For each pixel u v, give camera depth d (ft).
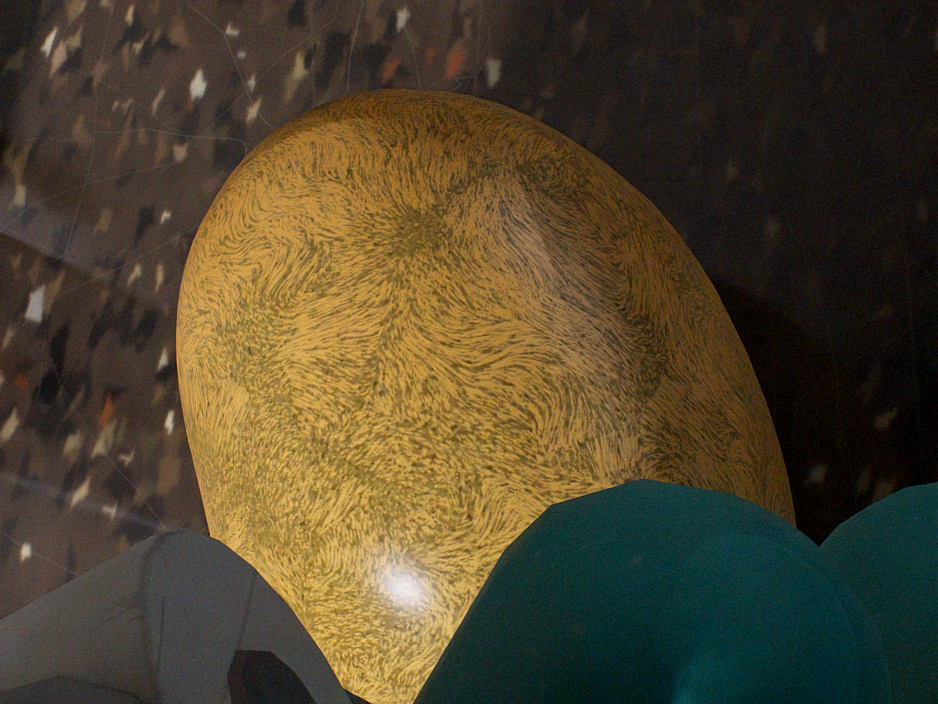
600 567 0.354
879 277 0.614
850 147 0.626
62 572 0.692
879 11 0.631
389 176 0.511
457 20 0.681
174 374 0.692
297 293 0.502
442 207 0.505
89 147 0.723
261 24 0.708
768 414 0.551
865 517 0.467
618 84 0.657
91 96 0.727
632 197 0.538
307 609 0.496
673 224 0.641
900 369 0.607
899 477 0.601
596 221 0.517
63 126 0.728
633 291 0.510
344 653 0.494
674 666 0.343
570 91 0.662
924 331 0.606
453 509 0.479
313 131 0.528
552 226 0.509
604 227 0.517
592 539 0.359
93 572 0.283
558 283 0.500
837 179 0.625
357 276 0.498
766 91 0.639
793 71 0.637
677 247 0.540
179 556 0.283
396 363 0.488
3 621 0.286
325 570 0.489
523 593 0.360
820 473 0.609
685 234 0.639
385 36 0.690
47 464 0.703
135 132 0.717
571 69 0.663
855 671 0.355
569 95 0.662
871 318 0.613
